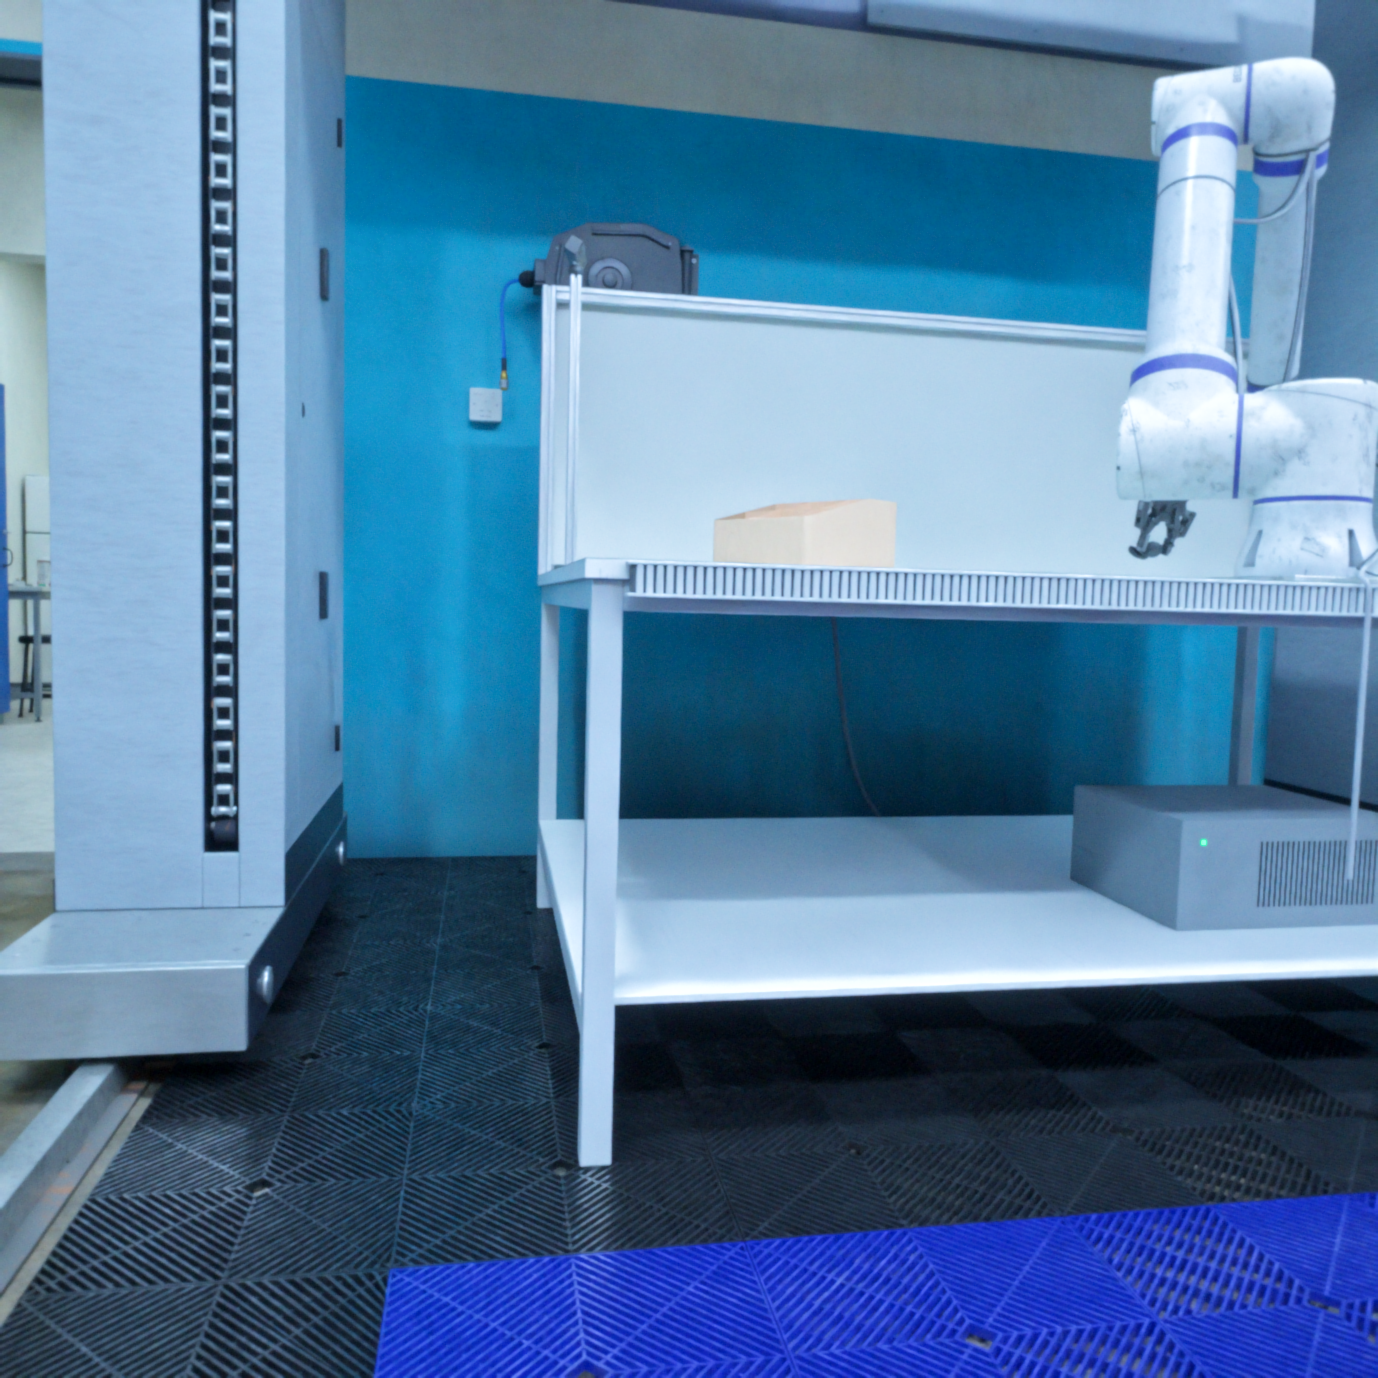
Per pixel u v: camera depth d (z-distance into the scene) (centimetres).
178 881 194.3
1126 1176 149.5
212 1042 167.0
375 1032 191.3
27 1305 116.2
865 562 180.6
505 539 317.4
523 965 227.3
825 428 277.6
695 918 188.0
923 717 343.8
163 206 185.8
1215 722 361.7
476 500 315.2
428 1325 115.2
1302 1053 194.2
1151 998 217.8
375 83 302.2
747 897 202.3
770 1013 204.9
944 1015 205.9
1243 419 167.1
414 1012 200.3
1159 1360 112.4
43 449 766.7
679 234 319.6
